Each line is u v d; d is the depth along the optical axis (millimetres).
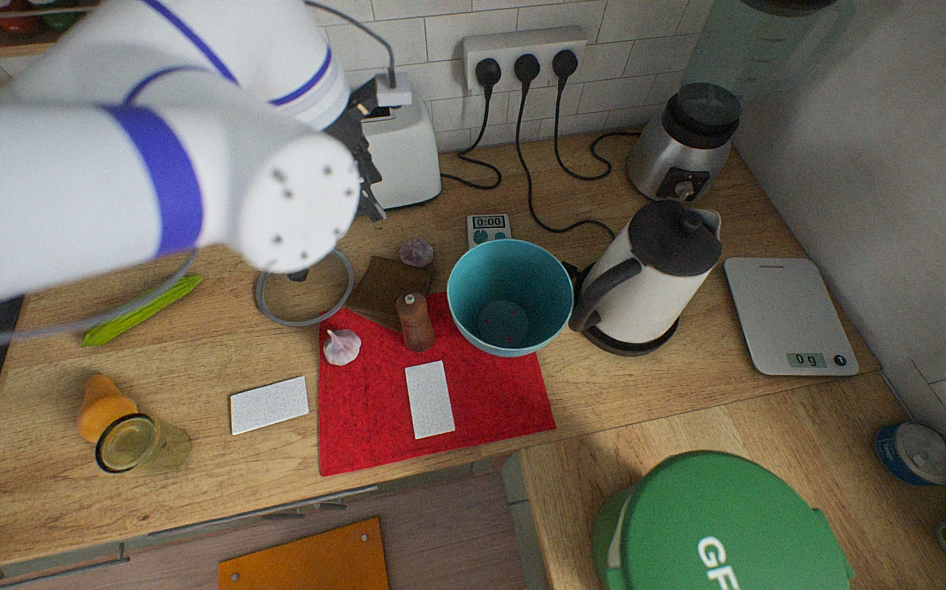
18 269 185
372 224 813
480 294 713
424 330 628
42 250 188
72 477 599
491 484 1447
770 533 404
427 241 798
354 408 647
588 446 634
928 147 592
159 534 661
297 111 411
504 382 672
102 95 277
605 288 534
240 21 330
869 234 689
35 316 710
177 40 308
